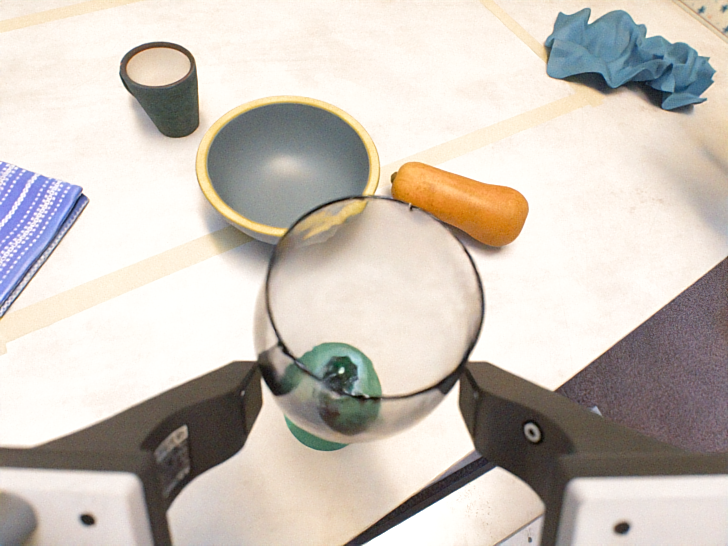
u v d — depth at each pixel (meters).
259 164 0.376
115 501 0.059
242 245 0.360
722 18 0.639
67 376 0.293
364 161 0.345
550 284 0.384
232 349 0.318
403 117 0.459
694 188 0.473
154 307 0.324
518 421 0.104
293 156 0.386
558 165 0.458
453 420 0.315
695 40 0.636
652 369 1.151
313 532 0.270
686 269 0.415
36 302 0.313
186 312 0.326
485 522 0.500
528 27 0.580
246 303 0.336
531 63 0.540
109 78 0.429
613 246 0.416
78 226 0.347
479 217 0.355
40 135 0.385
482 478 0.523
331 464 0.290
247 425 0.119
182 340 0.316
